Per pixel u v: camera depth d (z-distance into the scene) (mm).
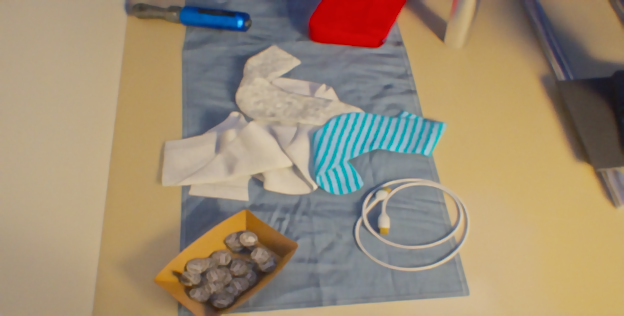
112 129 923
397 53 980
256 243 797
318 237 796
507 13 1017
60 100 748
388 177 843
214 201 840
